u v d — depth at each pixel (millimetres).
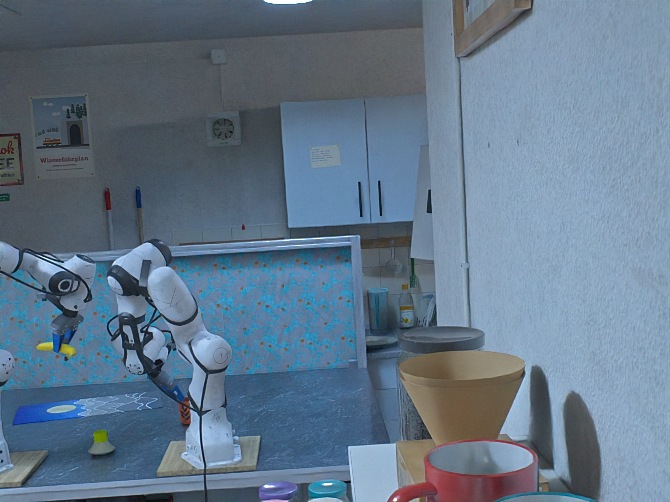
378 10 3980
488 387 742
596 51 686
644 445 632
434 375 835
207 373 2758
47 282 2971
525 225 961
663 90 559
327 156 4330
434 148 1672
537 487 642
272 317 4014
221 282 3990
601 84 679
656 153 577
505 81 1018
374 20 4264
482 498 619
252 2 3604
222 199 4659
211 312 4001
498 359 828
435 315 4607
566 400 836
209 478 2742
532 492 582
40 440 3200
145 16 3786
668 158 558
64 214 4649
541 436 945
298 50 4594
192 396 2842
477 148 1222
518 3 872
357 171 4342
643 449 635
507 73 1005
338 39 4593
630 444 662
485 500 619
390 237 4685
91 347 3995
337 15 4052
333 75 4610
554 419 885
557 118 809
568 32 758
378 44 4600
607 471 722
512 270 1042
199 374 2799
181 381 3964
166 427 3270
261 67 4598
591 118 709
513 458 683
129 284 2740
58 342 3105
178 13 3760
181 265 3976
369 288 4653
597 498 754
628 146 628
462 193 1342
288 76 4606
